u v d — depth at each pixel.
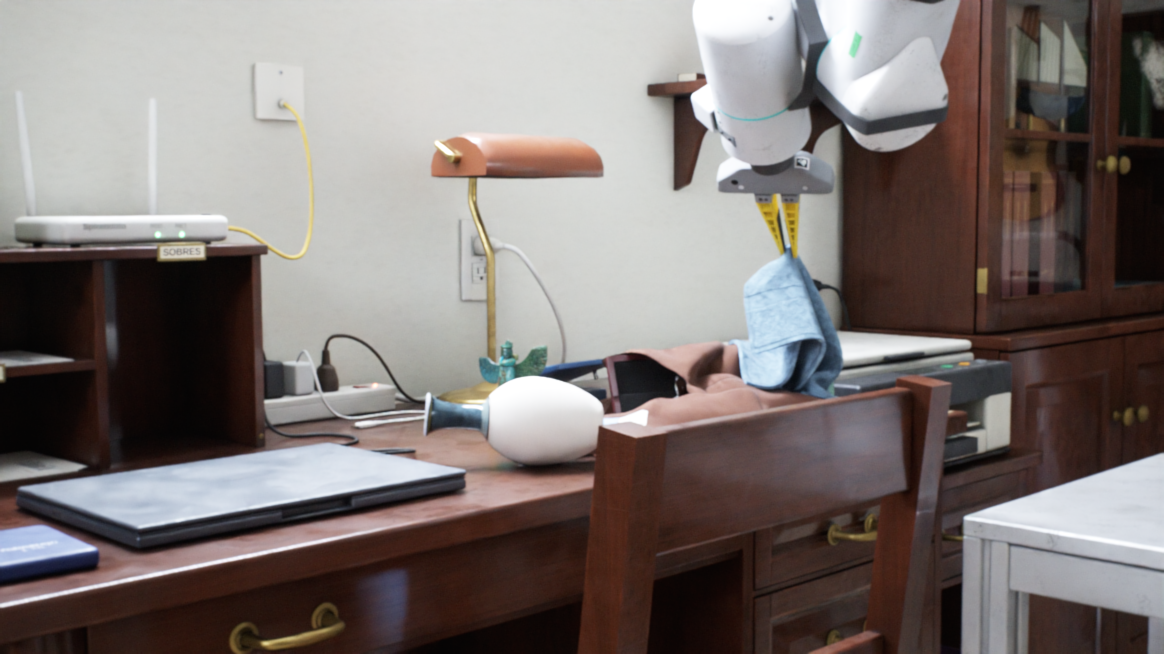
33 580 1.005
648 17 2.249
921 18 1.266
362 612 1.178
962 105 2.438
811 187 1.575
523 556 1.304
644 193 2.266
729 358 1.727
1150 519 1.143
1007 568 1.135
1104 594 1.080
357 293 1.884
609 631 0.922
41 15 1.562
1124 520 1.140
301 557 1.106
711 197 2.384
